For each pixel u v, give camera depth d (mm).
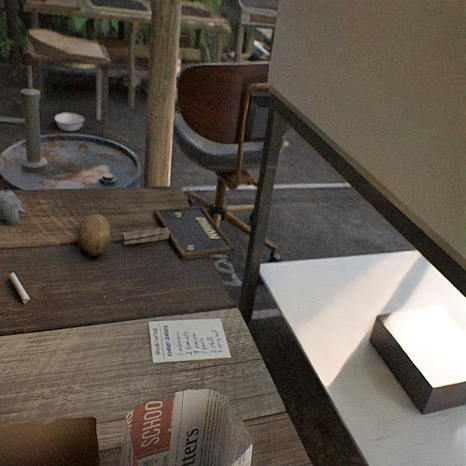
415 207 1019
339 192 3287
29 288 743
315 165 3599
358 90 1188
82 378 624
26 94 1116
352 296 1927
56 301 729
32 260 798
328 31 1302
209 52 5552
